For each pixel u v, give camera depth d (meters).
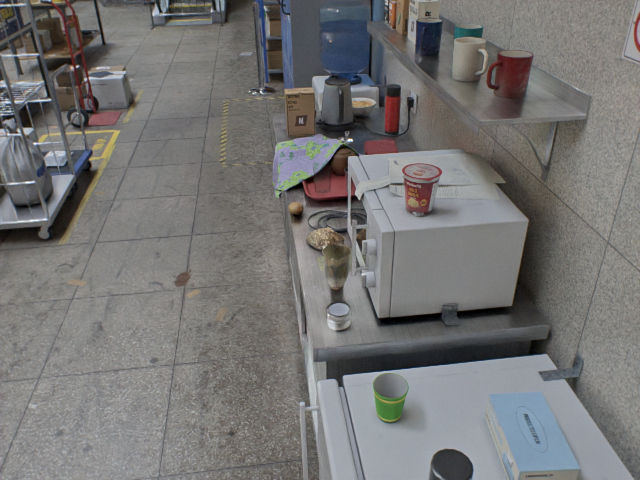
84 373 2.559
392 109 2.530
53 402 2.412
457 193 1.448
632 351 1.121
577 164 1.260
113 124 5.497
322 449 1.305
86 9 11.916
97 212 3.918
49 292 3.107
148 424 2.300
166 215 3.861
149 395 2.437
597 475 1.096
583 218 1.254
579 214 1.269
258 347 2.689
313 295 1.534
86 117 5.388
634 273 1.095
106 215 3.877
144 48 8.489
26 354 2.676
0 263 3.372
